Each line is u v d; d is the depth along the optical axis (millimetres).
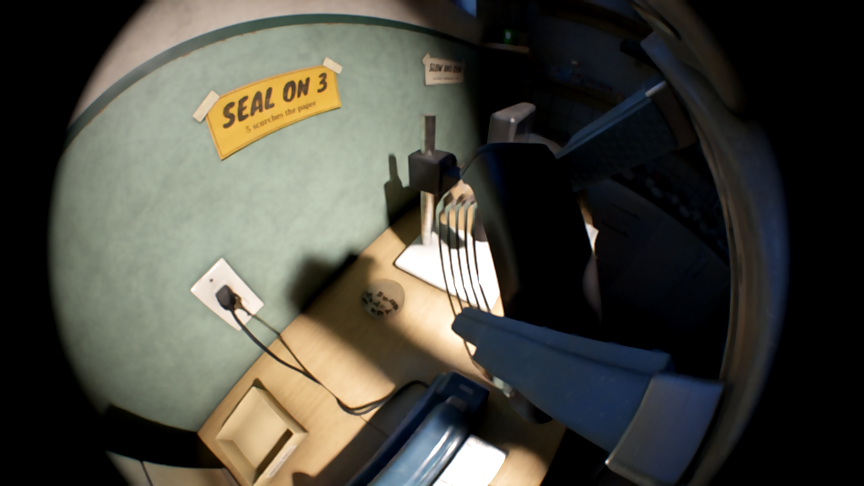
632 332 1043
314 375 305
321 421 251
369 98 320
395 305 396
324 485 171
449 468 171
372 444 233
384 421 260
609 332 1085
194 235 168
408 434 205
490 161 68
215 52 85
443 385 220
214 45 78
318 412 261
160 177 104
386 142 417
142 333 100
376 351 342
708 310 500
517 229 63
